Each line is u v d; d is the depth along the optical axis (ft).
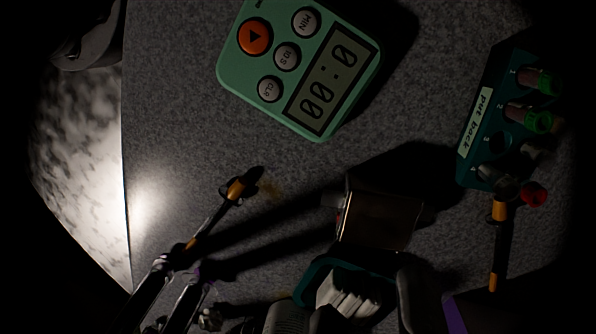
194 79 0.546
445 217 0.618
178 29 0.503
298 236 0.698
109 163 1.118
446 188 0.585
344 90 0.464
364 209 0.524
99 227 1.322
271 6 0.420
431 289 0.284
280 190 0.641
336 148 0.576
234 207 0.682
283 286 0.793
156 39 0.516
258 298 0.835
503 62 0.406
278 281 0.786
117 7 0.682
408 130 0.539
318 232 0.684
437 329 0.226
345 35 0.425
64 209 1.311
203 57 0.523
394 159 0.570
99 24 0.709
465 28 0.440
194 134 0.603
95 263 5.760
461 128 0.522
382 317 0.731
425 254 0.675
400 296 0.285
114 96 0.970
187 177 0.659
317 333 0.344
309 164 0.601
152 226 0.754
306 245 0.708
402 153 0.562
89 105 1.001
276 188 0.640
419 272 0.294
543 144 0.435
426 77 0.489
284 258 0.740
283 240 0.711
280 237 0.707
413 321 0.242
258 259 0.754
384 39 0.470
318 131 0.504
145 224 0.755
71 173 1.182
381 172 0.588
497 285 0.699
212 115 0.577
